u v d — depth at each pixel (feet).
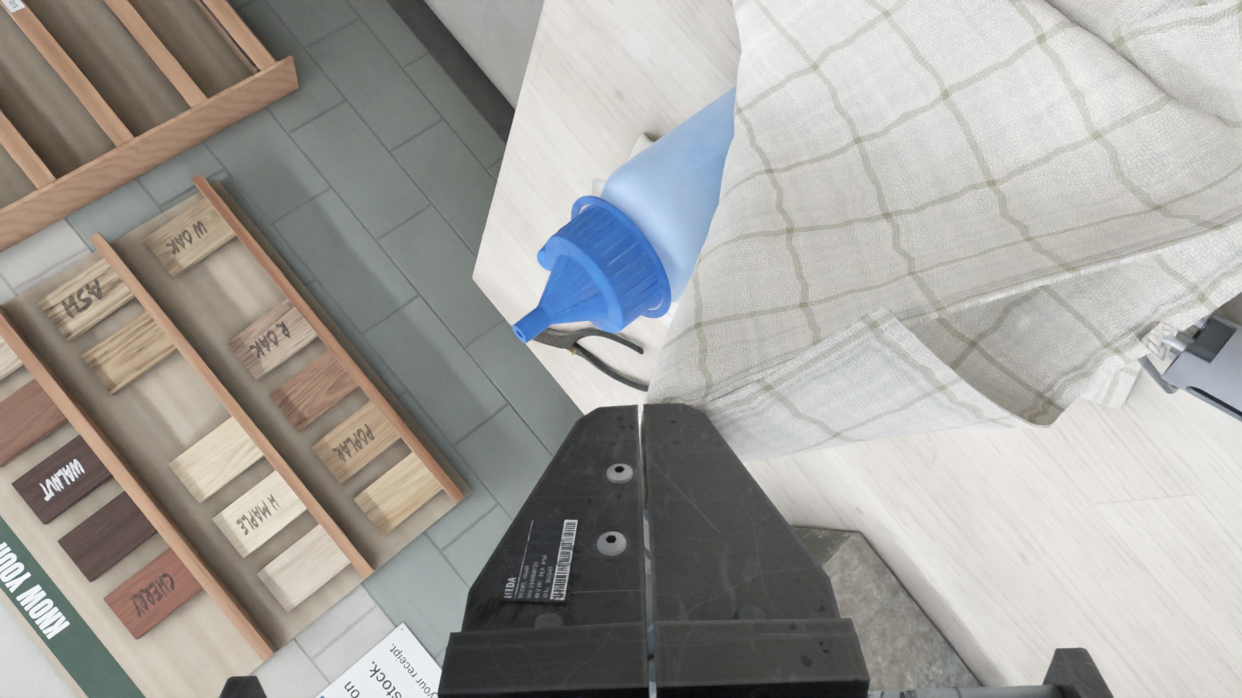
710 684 0.431
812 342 0.657
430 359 7.686
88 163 6.847
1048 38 0.680
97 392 6.863
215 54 7.816
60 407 6.530
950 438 1.212
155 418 6.928
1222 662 1.067
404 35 8.417
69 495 6.540
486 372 7.792
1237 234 0.678
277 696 6.705
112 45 7.588
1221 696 1.109
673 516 0.564
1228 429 0.847
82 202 7.162
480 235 8.106
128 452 6.815
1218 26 0.618
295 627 6.818
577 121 1.467
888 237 0.756
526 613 0.503
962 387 0.639
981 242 0.707
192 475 6.826
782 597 0.503
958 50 0.727
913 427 0.698
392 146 8.095
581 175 1.582
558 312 0.933
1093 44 0.673
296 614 6.844
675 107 1.223
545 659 0.449
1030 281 0.601
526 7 7.158
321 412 7.183
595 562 0.533
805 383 0.635
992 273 0.645
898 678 1.567
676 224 0.893
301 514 7.038
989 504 1.239
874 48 0.775
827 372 0.626
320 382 7.218
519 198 1.881
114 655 6.448
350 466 7.151
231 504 6.835
